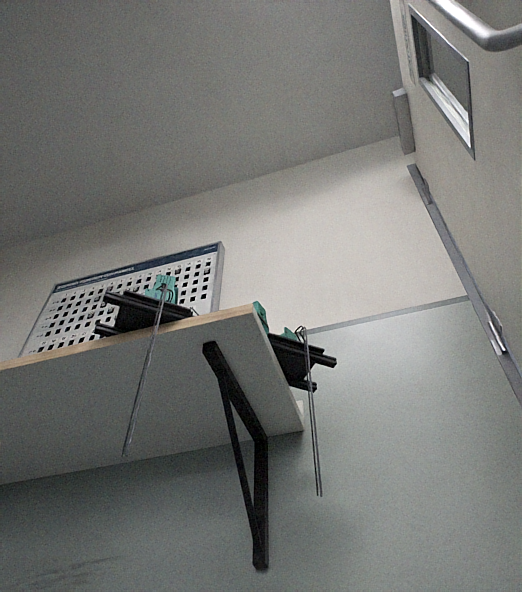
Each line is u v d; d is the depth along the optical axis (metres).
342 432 1.271
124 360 1.119
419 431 1.208
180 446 1.358
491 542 0.987
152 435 1.321
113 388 1.187
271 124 2.303
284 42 2.070
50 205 2.594
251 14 2.001
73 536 1.292
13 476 1.465
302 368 1.216
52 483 1.443
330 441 1.262
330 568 1.043
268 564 1.084
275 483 1.225
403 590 0.973
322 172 2.308
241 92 2.207
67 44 2.078
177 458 1.371
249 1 1.971
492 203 1.084
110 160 2.425
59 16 2.011
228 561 1.120
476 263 1.402
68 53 2.101
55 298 2.124
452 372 1.301
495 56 0.839
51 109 2.259
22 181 2.501
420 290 1.555
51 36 2.059
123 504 1.316
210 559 1.136
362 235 1.858
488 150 1.012
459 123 1.249
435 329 1.423
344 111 2.262
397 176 2.082
